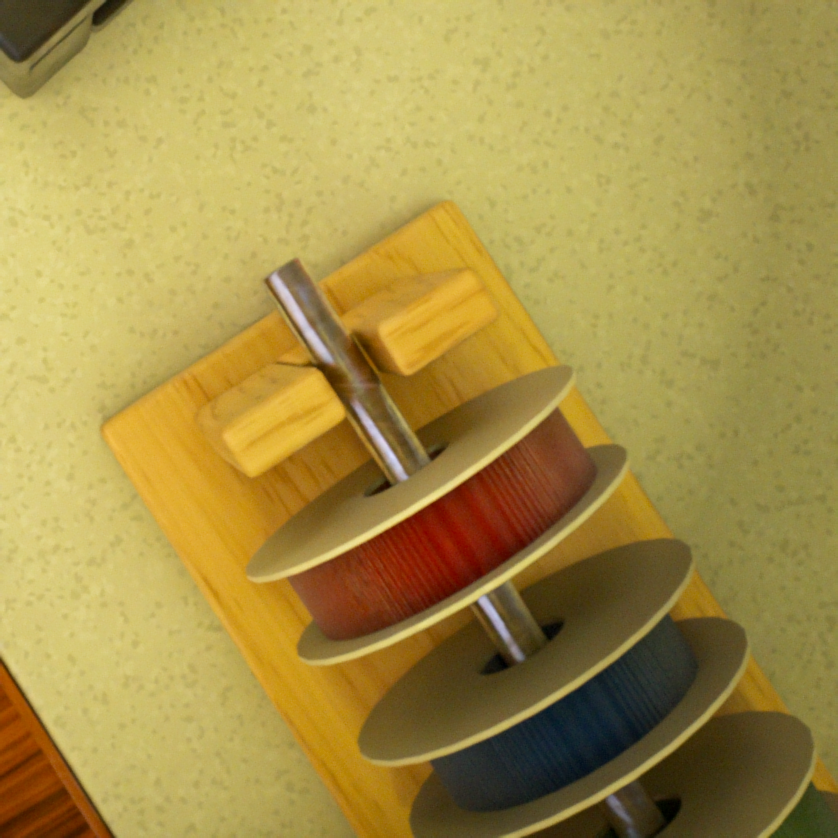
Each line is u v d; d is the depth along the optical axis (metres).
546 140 0.454
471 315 0.366
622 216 0.453
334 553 0.358
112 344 0.450
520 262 0.452
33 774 1.327
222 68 0.455
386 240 0.442
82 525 0.447
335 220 0.453
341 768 0.432
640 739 0.359
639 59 0.456
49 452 0.449
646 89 0.455
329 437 0.437
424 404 0.438
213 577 0.435
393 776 0.432
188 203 0.453
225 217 0.453
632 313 0.451
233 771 0.444
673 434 0.449
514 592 0.381
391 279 0.440
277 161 0.454
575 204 0.453
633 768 0.349
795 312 0.452
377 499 0.379
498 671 0.397
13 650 0.445
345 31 0.456
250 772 0.444
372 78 0.455
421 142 0.454
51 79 0.455
